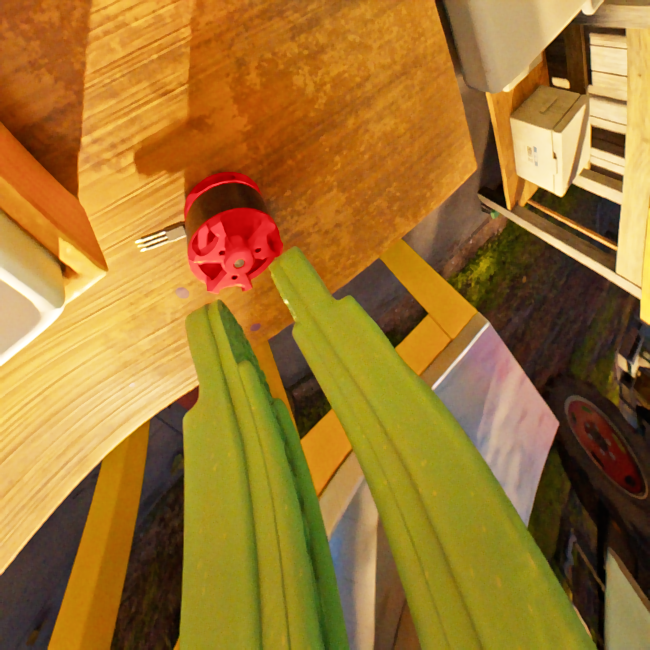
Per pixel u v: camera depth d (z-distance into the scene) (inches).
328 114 5.74
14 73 3.76
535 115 48.99
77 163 4.16
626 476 94.16
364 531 7.84
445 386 8.81
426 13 6.46
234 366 2.19
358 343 2.11
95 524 10.07
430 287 11.62
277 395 22.66
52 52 3.94
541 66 55.00
